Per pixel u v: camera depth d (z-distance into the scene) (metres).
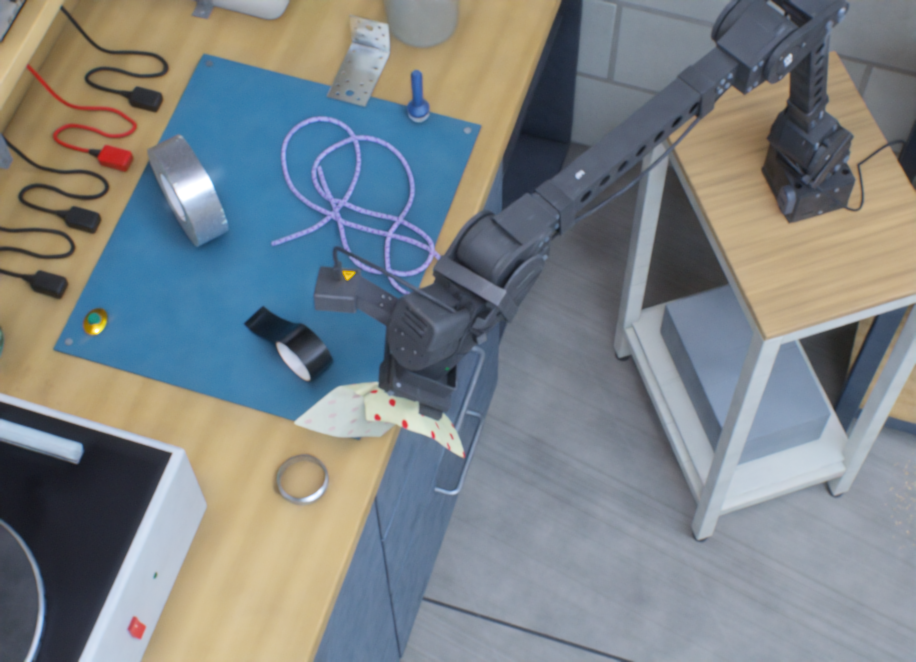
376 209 1.989
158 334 1.902
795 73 1.845
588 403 2.857
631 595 2.678
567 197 1.529
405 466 2.071
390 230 1.962
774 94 2.242
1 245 1.968
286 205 1.993
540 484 2.779
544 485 2.778
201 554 1.767
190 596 1.743
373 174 2.015
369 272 1.944
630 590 2.682
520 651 2.631
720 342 2.633
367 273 1.943
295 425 1.845
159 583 1.695
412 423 1.664
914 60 2.628
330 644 1.893
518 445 2.816
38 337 1.904
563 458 2.803
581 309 2.953
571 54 2.772
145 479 1.635
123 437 1.662
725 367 2.610
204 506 1.781
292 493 1.803
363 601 2.037
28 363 1.887
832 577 2.692
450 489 2.551
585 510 2.754
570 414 2.846
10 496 1.627
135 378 1.876
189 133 2.048
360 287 1.548
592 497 2.766
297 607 1.736
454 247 1.508
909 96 2.708
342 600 1.892
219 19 2.145
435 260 1.955
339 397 1.669
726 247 2.116
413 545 2.326
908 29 2.570
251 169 2.020
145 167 2.023
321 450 1.829
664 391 2.701
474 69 2.102
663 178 2.375
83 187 2.011
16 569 1.565
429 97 2.079
